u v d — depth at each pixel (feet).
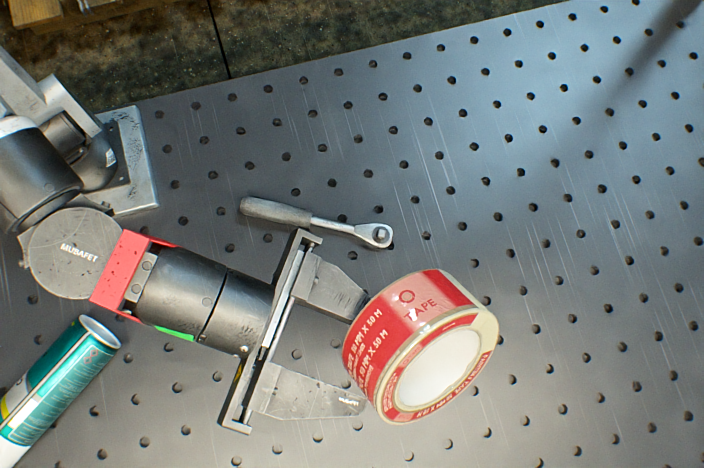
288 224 2.625
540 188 2.744
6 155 1.249
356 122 2.780
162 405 2.469
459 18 5.792
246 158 2.721
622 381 2.564
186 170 2.697
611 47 2.919
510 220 2.704
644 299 2.680
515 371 2.556
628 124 2.832
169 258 1.349
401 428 2.486
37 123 2.098
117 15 5.639
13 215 1.256
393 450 2.465
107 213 1.360
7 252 2.584
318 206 2.684
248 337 1.378
